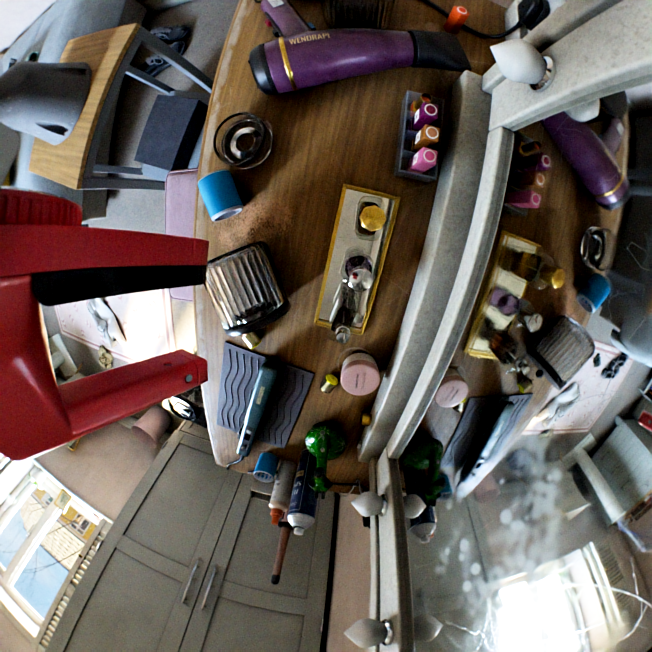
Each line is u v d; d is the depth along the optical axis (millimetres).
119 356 1503
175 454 1113
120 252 55
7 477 696
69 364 1681
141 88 760
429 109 189
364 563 484
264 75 195
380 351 397
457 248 272
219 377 456
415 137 237
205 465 1110
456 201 250
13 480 747
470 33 169
